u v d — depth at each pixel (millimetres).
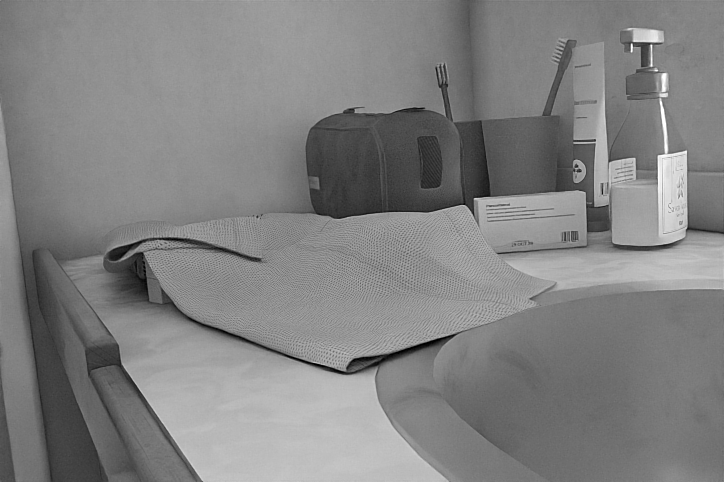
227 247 517
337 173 687
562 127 800
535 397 424
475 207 610
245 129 809
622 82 719
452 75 918
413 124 615
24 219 720
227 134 800
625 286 456
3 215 644
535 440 421
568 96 786
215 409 305
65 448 757
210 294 474
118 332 440
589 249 599
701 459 442
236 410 303
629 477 440
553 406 430
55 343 573
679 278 478
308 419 288
